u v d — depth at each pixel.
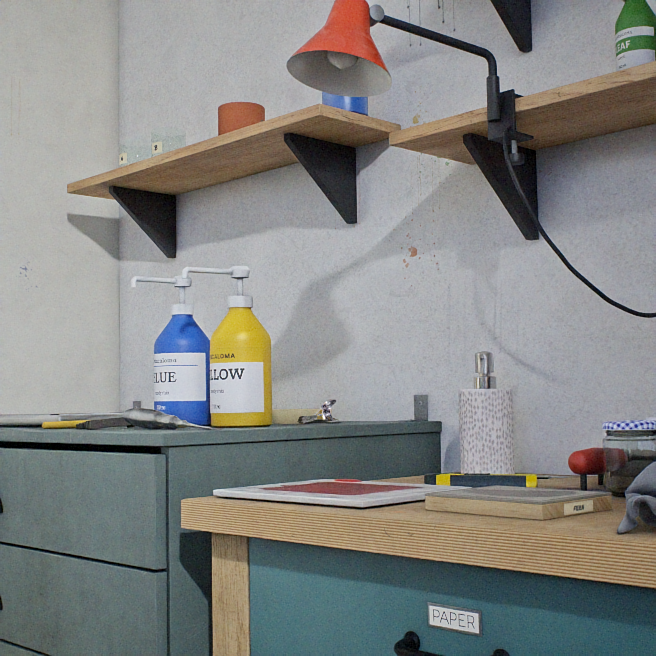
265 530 1.140
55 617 1.471
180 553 1.323
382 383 1.805
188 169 2.020
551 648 0.904
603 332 1.494
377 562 1.058
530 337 1.585
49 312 2.297
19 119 2.277
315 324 1.935
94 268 2.386
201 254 2.200
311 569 1.128
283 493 1.192
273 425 1.608
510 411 1.493
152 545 1.304
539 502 0.969
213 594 1.251
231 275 1.570
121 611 1.349
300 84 1.991
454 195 1.704
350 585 1.084
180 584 1.319
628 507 0.869
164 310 2.291
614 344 1.480
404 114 1.792
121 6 2.468
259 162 1.973
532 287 1.586
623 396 1.466
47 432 1.523
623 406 1.466
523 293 1.597
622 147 1.483
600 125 1.447
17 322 2.241
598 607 0.872
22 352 2.245
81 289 2.358
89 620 1.405
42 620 1.497
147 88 2.374
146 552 1.313
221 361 1.529
